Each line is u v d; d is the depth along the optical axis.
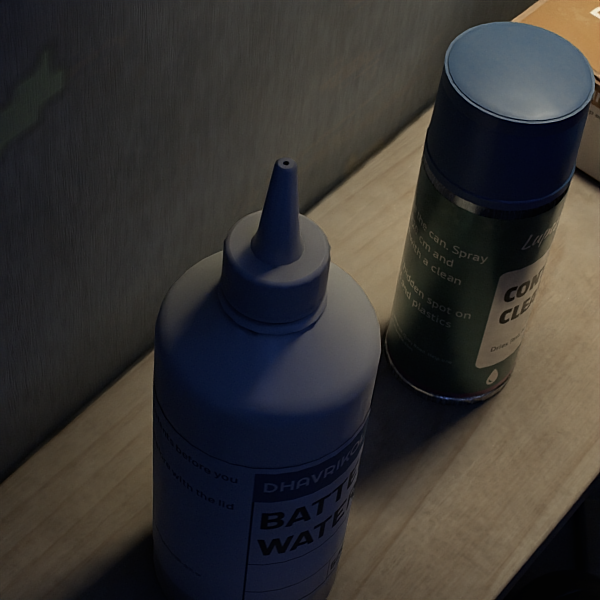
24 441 0.620
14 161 0.503
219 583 0.544
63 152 0.524
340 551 0.570
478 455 0.641
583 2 0.740
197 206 0.630
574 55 0.550
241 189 0.655
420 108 0.771
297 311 0.456
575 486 0.634
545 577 1.041
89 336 0.616
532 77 0.540
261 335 0.462
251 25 0.582
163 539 0.552
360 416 0.490
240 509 0.502
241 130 0.625
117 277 0.608
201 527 0.520
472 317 0.609
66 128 0.518
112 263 0.598
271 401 0.462
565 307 0.696
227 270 0.453
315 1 0.614
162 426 0.499
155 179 0.589
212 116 0.598
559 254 0.716
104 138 0.541
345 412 0.475
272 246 0.445
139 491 0.618
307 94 0.656
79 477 0.620
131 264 0.611
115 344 0.639
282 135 0.659
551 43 0.553
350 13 0.646
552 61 0.547
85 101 0.518
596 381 0.670
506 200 0.557
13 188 0.511
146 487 0.619
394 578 0.601
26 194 0.520
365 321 0.482
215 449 0.480
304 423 0.466
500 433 0.649
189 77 0.566
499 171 0.546
